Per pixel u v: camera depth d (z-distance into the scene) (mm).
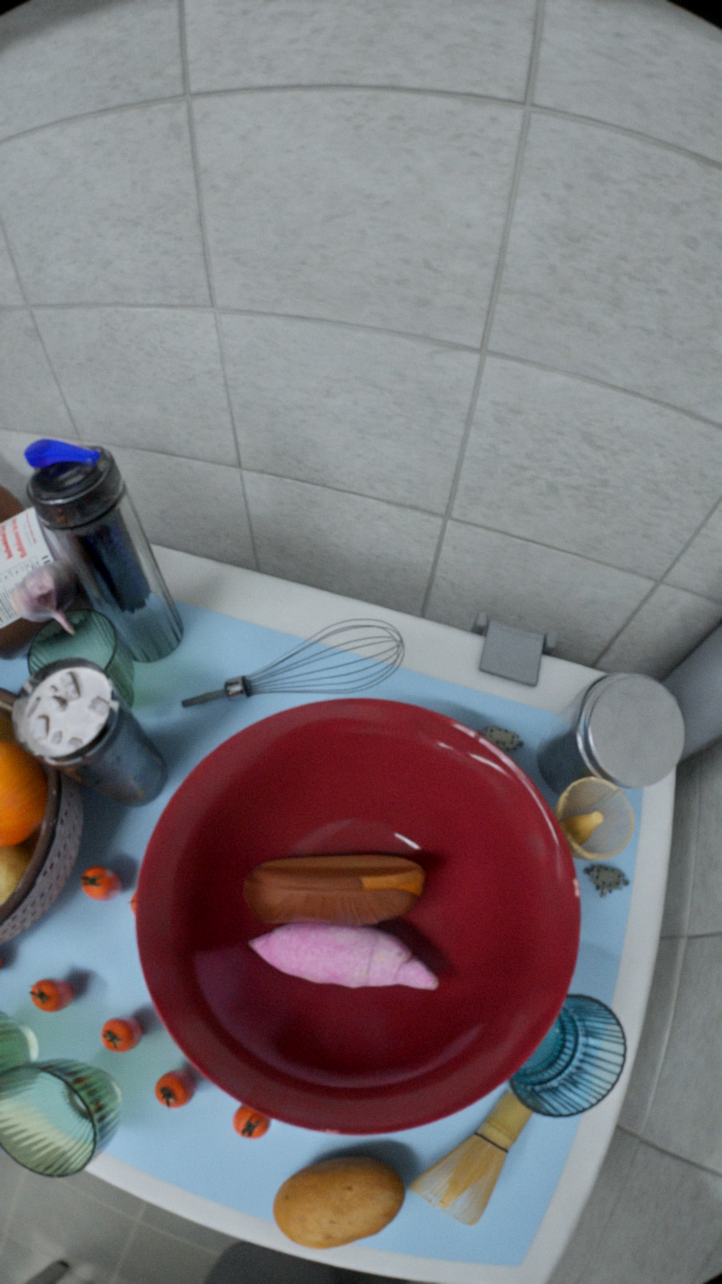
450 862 383
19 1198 694
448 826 386
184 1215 255
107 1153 277
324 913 323
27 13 160
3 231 381
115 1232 689
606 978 358
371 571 682
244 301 412
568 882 304
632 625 596
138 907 289
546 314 344
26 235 383
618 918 384
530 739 470
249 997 314
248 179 313
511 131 237
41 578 386
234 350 461
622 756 351
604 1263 275
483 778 353
